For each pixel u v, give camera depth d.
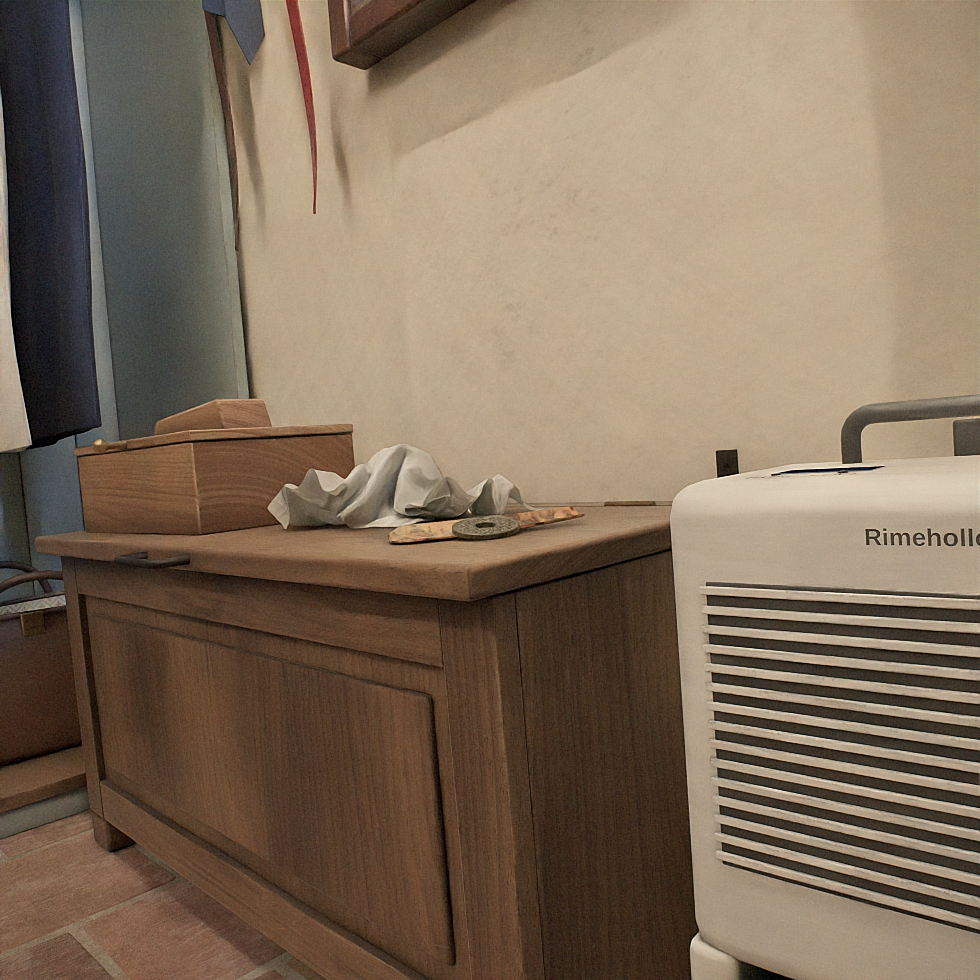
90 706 1.117
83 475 1.111
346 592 0.653
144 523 1.001
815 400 0.769
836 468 0.520
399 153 1.151
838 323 0.747
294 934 0.770
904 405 0.547
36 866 1.103
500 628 0.541
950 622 0.409
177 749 0.929
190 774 0.910
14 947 0.910
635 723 0.646
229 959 0.861
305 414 1.379
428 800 0.610
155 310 1.667
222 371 1.491
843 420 0.753
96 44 1.766
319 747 0.711
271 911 0.798
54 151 1.274
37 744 1.356
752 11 0.774
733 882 0.504
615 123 0.896
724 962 0.513
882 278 0.716
